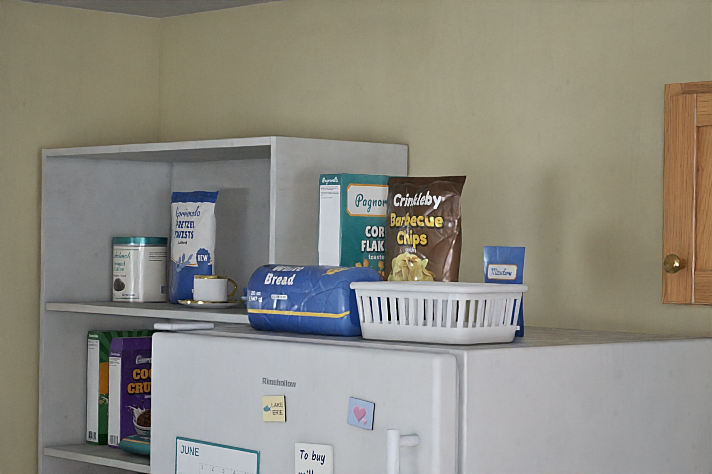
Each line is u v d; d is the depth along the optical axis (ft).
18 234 13.931
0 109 13.809
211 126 14.331
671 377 10.054
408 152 12.597
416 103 12.541
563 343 9.591
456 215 10.599
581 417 9.493
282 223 11.755
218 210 14.195
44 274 13.827
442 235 10.630
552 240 11.567
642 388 9.866
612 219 11.192
